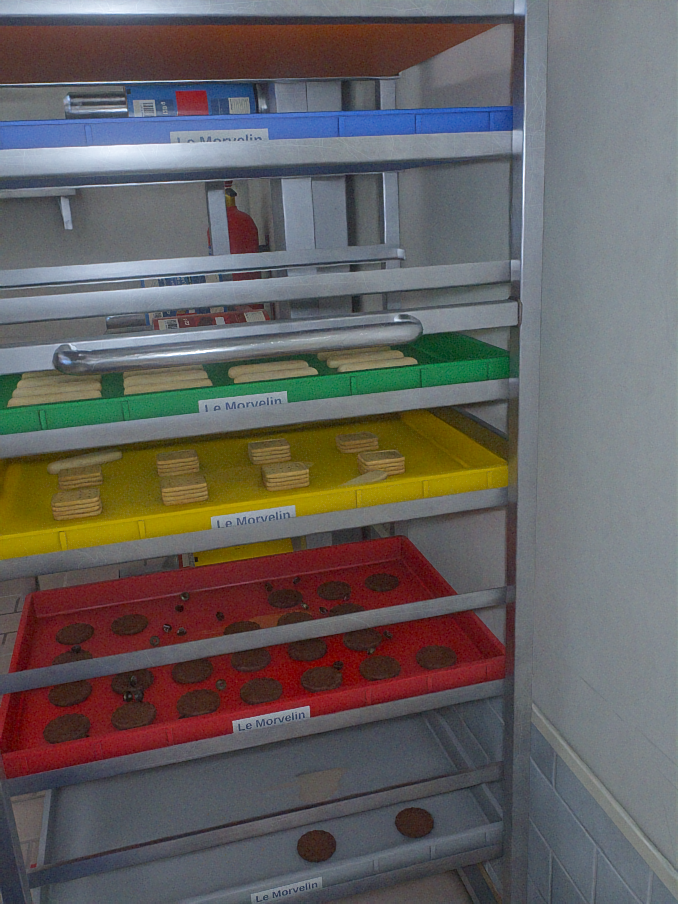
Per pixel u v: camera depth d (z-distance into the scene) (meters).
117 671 0.860
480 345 0.958
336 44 0.878
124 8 0.689
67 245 2.754
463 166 1.095
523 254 0.817
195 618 1.213
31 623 1.191
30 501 1.002
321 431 1.234
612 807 0.907
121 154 0.721
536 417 0.873
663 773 0.816
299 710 0.943
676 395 0.722
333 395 0.845
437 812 1.152
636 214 0.745
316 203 1.585
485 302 0.835
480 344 0.957
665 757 0.809
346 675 1.048
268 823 0.965
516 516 0.904
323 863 1.074
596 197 0.803
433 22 0.780
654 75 0.697
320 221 1.597
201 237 2.857
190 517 0.843
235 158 0.746
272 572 1.321
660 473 0.759
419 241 1.290
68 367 0.687
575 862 1.017
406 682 0.970
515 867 1.053
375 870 1.036
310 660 1.083
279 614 1.211
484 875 1.343
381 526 1.694
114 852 0.954
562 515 0.951
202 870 1.074
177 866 1.082
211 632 1.171
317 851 1.083
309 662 1.082
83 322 2.837
